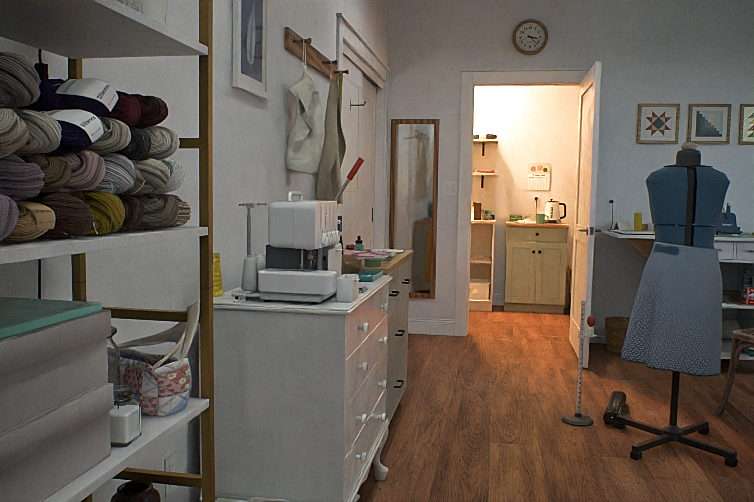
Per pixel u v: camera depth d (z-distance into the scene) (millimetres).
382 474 2677
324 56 3362
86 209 928
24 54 1259
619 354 4889
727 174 4997
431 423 3363
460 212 5351
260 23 2465
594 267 5224
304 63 3088
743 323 4856
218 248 2194
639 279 5172
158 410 1201
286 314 1919
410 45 5328
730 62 4927
